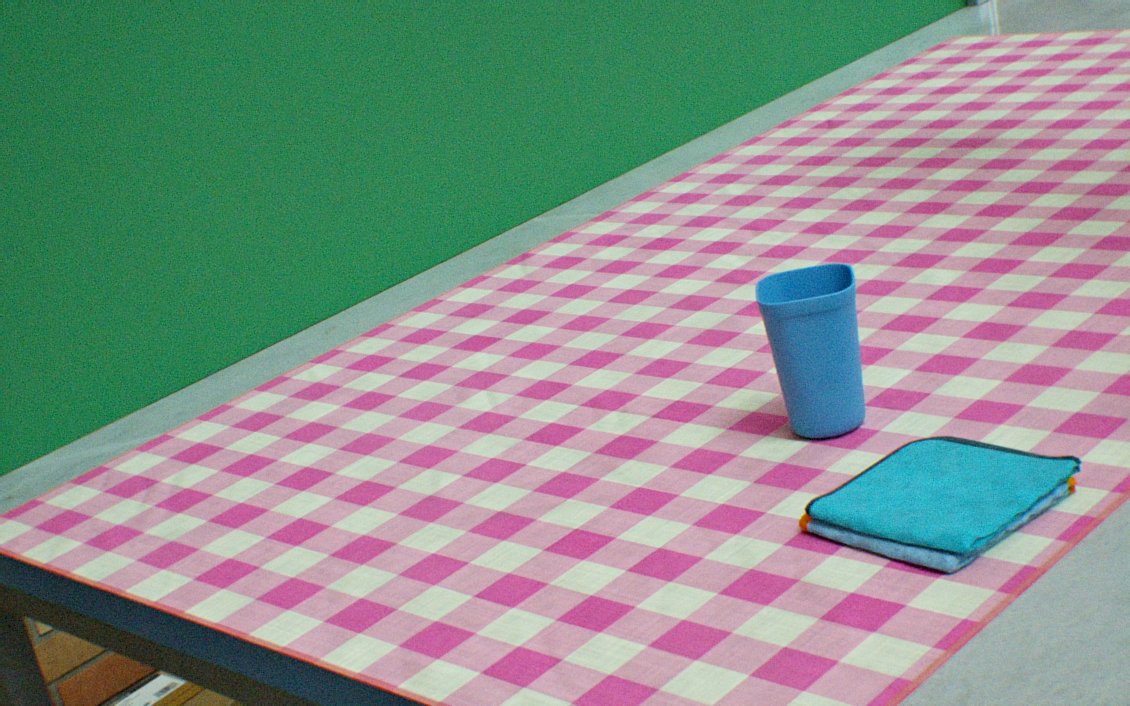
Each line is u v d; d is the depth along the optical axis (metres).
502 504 1.181
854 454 1.134
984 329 1.283
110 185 1.498
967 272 1.402
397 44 1.697
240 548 1.208
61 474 1.429
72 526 1.314
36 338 1.464
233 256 1.590
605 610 1.012
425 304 1.638
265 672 1.080
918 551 0.979
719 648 0.945
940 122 1.838
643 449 1.215
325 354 1.564
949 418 1.153
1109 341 1.214
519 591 1.058
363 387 1.460
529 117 1.826
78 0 1.463
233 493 1.304
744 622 0.965
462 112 1.762
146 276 1.530
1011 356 1.226
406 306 1.651
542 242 1.751
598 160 1.902
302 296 1.647
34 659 1.444
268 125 1.603
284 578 1.147
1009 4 2.310
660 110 1.963
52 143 1.458
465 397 1.386
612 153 1.916
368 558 1.148
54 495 1.383
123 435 1.484
